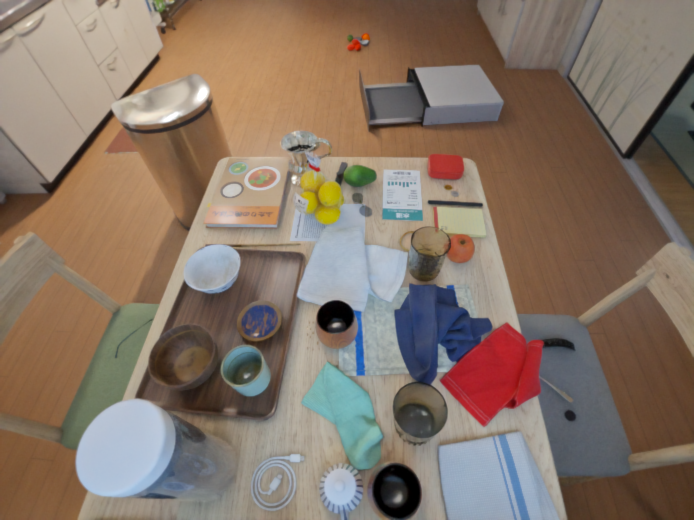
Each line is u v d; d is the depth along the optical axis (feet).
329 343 2.031
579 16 7.867
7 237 5.947
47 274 2.718
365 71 9.038
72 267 5.504
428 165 3.079
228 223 2.760
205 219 2.794
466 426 1.885
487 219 2.775
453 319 2.138
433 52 9.608
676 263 2.280
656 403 4.022
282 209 2.907
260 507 1.687
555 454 2.508
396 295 2.372
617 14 6.758
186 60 9.821
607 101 7.116
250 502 1.706
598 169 6.524
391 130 7.427
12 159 5.935
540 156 6.789
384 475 1.727
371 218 2.817
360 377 2.064
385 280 2.445
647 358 4.349
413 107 7.824
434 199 2.924
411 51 9.677
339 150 7.066
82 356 4.601
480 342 2.142
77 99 6.908
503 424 1.883
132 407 1.182
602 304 2.873
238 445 1.862
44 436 2.557
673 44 5.460
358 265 2.419
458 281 2.439
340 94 8.376
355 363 2.101
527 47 8.502
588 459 2.482
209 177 5.042
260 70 9.264
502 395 1.956
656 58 5.819
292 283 2.451
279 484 1.750
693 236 5.501
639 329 4.587
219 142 4.934
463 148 6.994
